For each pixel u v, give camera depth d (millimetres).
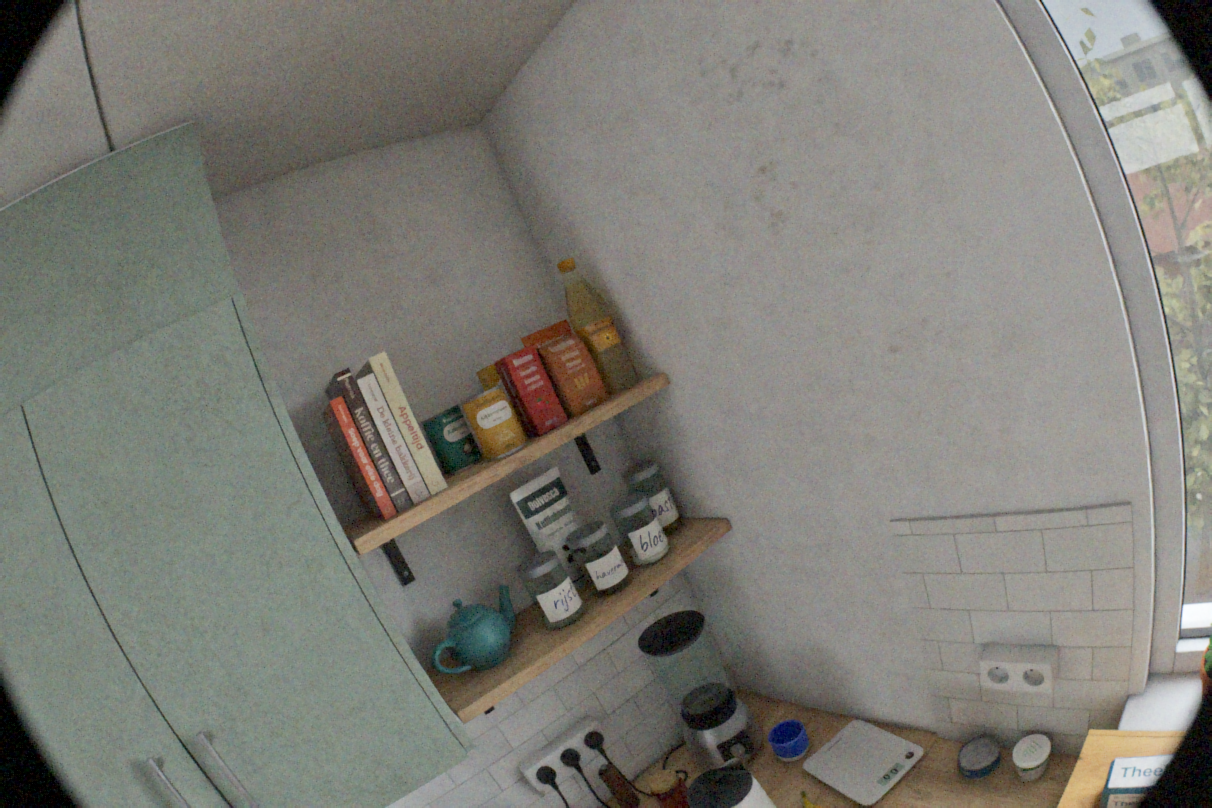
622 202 1051
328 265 1063
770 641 1242
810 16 625
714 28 741
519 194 1284
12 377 481
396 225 1150
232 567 611
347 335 1069
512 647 1008
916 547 831
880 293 740
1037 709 706
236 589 609
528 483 1160
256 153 884
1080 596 608
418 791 966
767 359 947
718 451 1130
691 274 999
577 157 1089
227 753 547
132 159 604
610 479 1330
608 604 1031
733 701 1156
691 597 1389
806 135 721
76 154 532
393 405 899
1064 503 611
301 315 1023
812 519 1005
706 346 1043
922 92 568
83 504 509
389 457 896
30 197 502
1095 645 596
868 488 882
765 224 840
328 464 1015
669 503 1240
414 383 1129
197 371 622
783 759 1063
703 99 819
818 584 1053
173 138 642
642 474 1220
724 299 966
